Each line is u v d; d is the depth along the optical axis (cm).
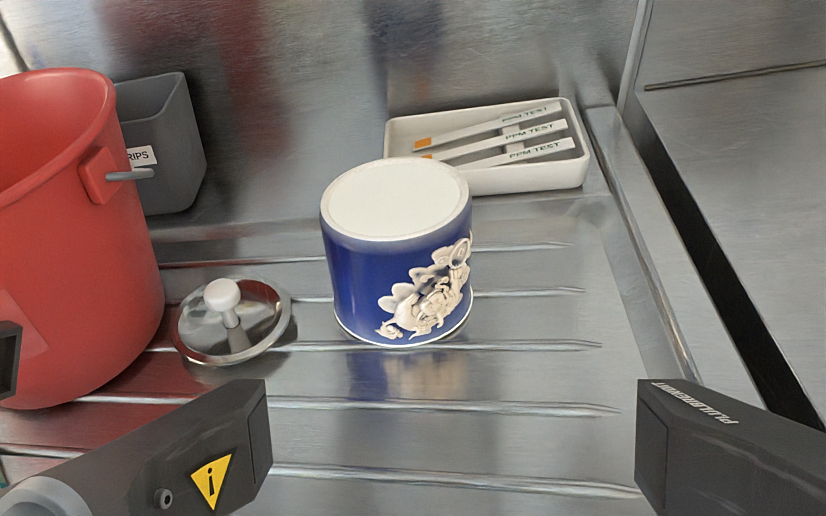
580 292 31.3
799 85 38.1
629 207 33.3
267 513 26.9
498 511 24.3
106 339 33.1
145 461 11.8
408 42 41.2
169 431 13.2
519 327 30.7
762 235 30.2
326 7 40.8
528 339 29.8
